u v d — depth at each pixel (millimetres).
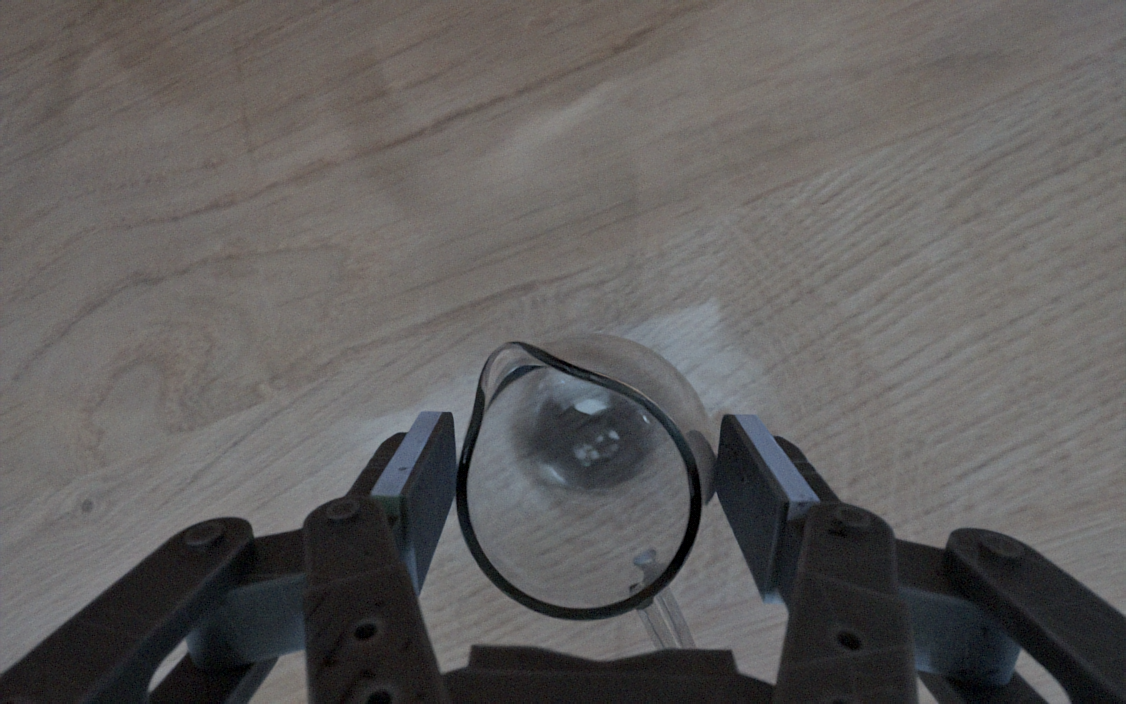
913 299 174
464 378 190
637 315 184
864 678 53
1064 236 169
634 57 184
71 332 208
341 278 195
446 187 191
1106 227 167
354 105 195
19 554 211
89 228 207
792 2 178
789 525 91
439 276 191
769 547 96
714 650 64
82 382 207
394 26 193
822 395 177
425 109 192
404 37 193
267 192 199
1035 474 170
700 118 181
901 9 174
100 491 207
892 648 56
